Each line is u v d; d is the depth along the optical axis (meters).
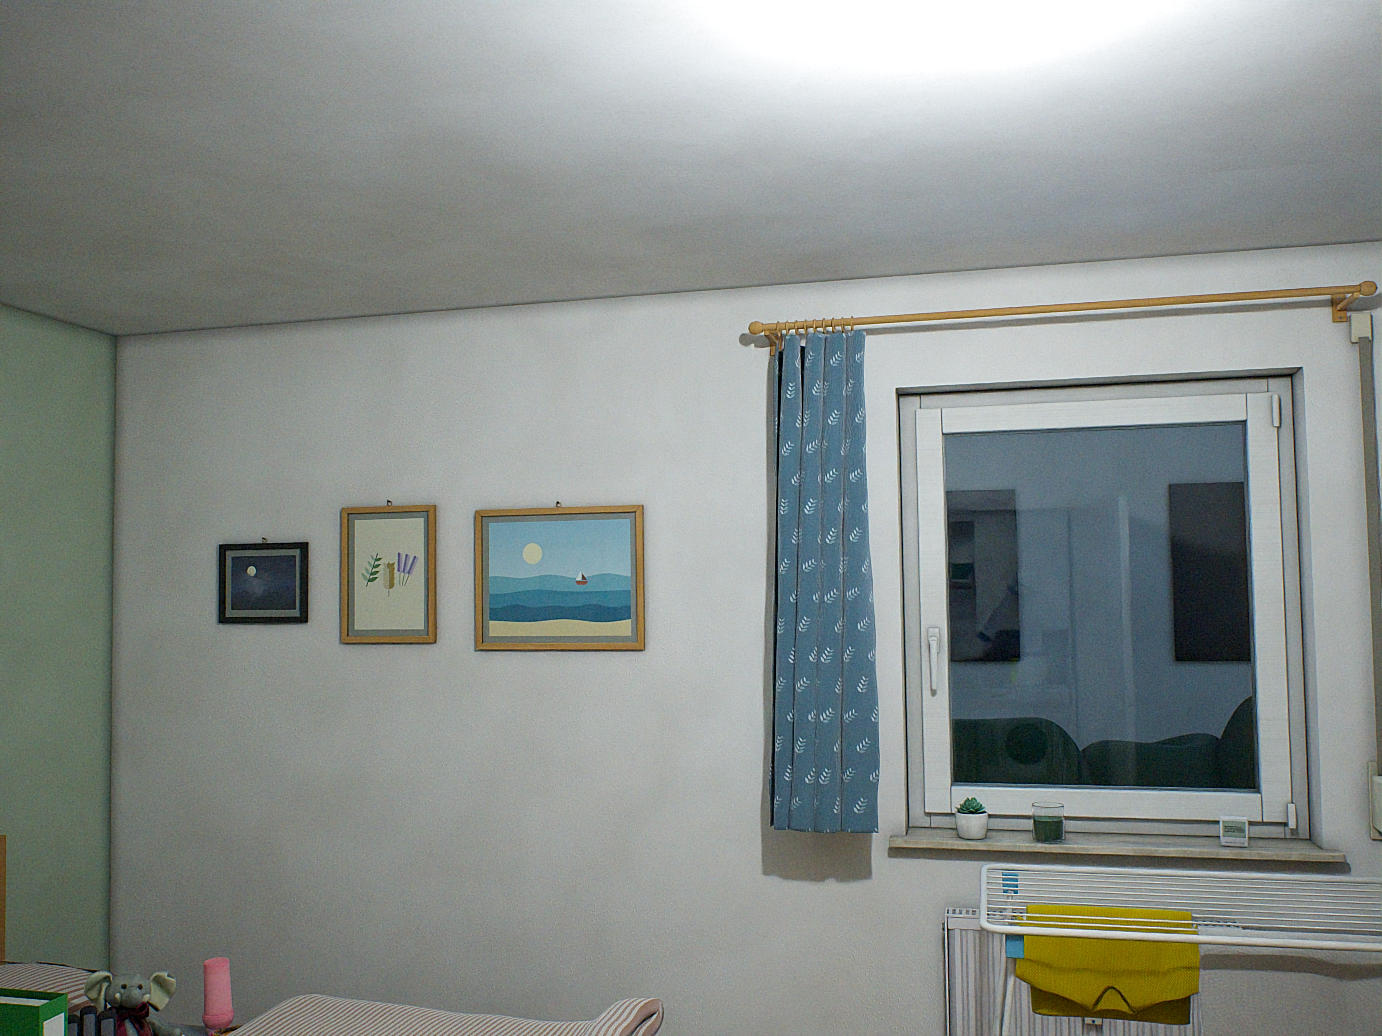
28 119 2.054
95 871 3.643
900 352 3.180
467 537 3.460
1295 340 2.940
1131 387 3.135
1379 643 2.828
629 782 3.302
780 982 3.171
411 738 3.471
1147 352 3.025
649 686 3.302
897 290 3.190
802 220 2.697
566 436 3.401
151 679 3.699
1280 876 2.708
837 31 1.778
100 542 3.707
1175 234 2.834
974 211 2.645
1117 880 2.977
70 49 1.793
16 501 3.385
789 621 3.023
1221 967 2.277
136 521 3.742
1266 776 2.985
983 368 3.124
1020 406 3.181
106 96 1.966
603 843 3.312
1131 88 1.993
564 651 3.369
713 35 1.786
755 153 2.277
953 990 2.971
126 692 3.719
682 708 3.276
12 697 3.351
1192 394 3.096
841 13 1.722
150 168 2.304
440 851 3.430
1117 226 2.766
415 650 3.482
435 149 2.232
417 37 1.778
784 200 2.556
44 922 3.438
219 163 2.284
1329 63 1.899
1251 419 3.037
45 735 3.465
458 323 3.502
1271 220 2.729
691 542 3.294
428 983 3.419
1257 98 2.037
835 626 2.986
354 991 3.475
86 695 3.630
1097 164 2.355
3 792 3.309
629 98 2.013
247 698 3.611
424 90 1.968
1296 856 2.834
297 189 2.440
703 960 3.225
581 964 3.309
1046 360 3.085
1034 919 2.472
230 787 3.610
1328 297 2.926
